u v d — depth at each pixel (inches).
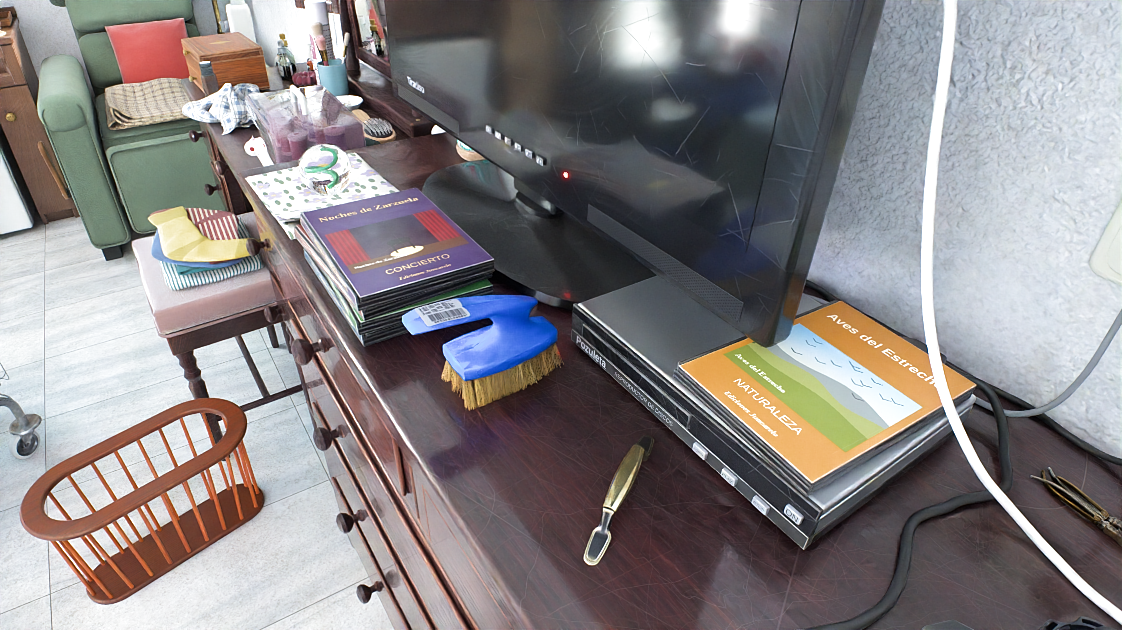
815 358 19.59
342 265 23.28
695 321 21.97
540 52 24.00
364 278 22.61
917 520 17.10
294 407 68.23
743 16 16.01
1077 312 19.98
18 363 72.23
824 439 16.76
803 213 16.52
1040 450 19.73
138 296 84.35
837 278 27.50
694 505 17.71
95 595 49.03
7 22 90.28
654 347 20.71
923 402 18.06
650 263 22.36
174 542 53.45
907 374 19.08
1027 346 21.63
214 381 71.11
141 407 67.25
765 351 19.80
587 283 25.52
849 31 13.93
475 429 19.85
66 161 80.57
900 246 24.60
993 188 21.08
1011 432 20.37
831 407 17.79
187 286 52.88
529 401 20.97
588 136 23.09
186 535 54.09
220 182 65.18
